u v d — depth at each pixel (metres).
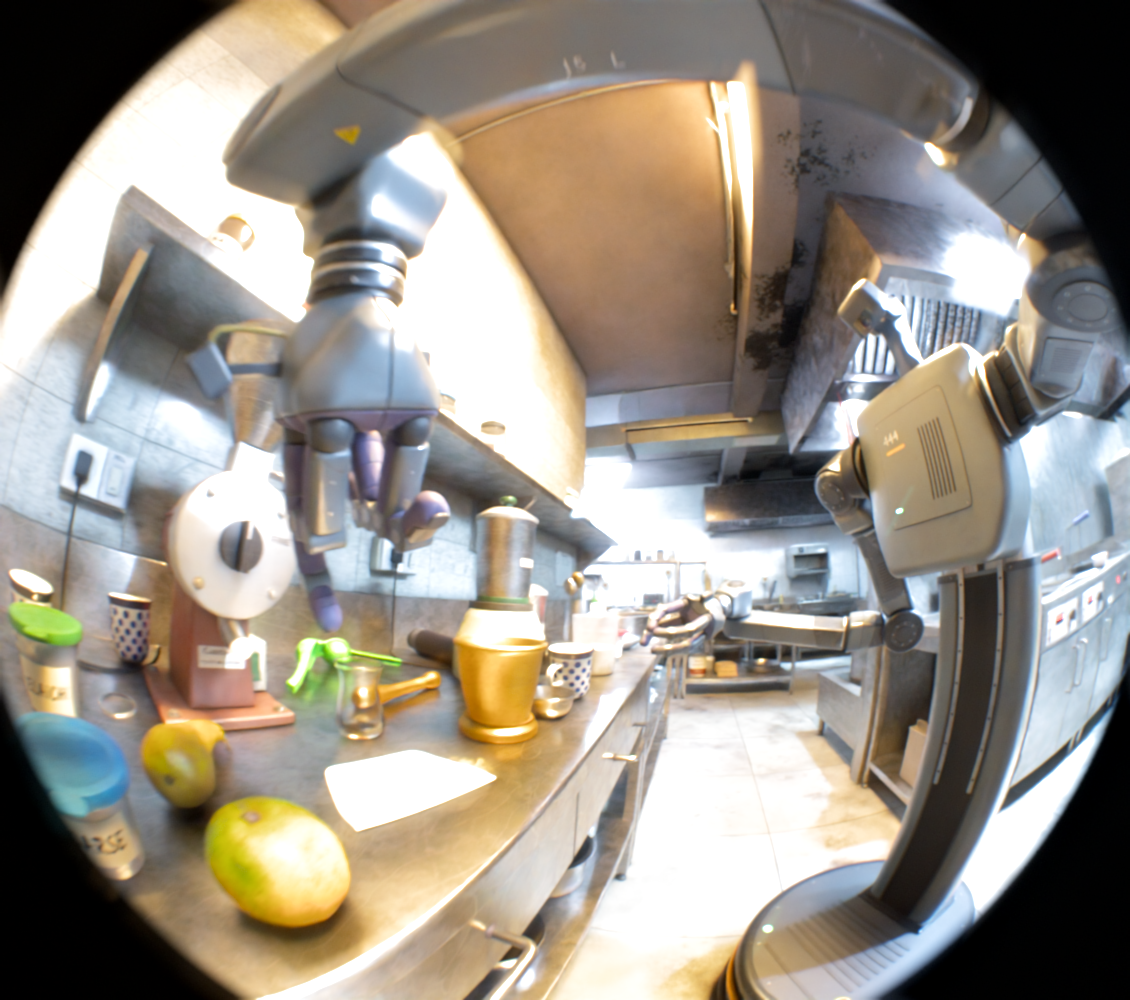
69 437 0.172
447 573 1.207
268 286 0.355
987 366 0.212
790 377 2.182
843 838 0.638
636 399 3.456
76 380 0.169
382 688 0.435
